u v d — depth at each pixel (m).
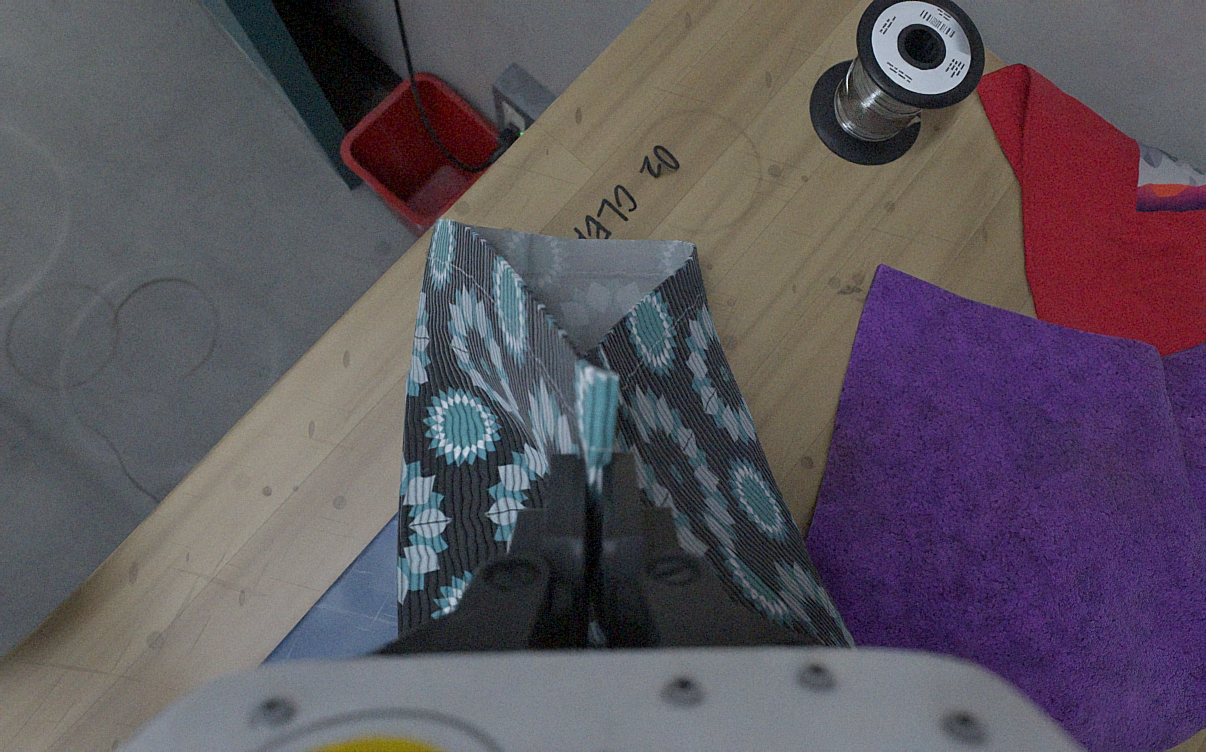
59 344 1.201
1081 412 0.312
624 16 0.632
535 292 0.326
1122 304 0.345
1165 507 0.296
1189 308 0.333
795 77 0.366
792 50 0.369
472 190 0.342
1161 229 0.346
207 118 1.299
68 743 0.284
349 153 1.032
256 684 0.078
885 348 0.331
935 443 0.305
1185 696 0.296
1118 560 0.286
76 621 0.292
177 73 1.312
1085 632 0.275
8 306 1.207
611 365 0.218
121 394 1.192
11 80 1.286
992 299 0.350
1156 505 0.295
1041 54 0.383
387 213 1.288
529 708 0.072
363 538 0.307
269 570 0.302
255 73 1.188
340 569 0.304
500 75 0.859
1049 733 0.069
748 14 0.371
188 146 1.286
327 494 0.309
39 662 0.289
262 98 1.314
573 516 0.128
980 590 0.280
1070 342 0.328
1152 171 0.354
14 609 1.118
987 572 0.282
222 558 0.301
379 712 0.072
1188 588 0.290
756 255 0.346
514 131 0.916
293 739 0.068
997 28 0.390
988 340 0.331
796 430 0.330
